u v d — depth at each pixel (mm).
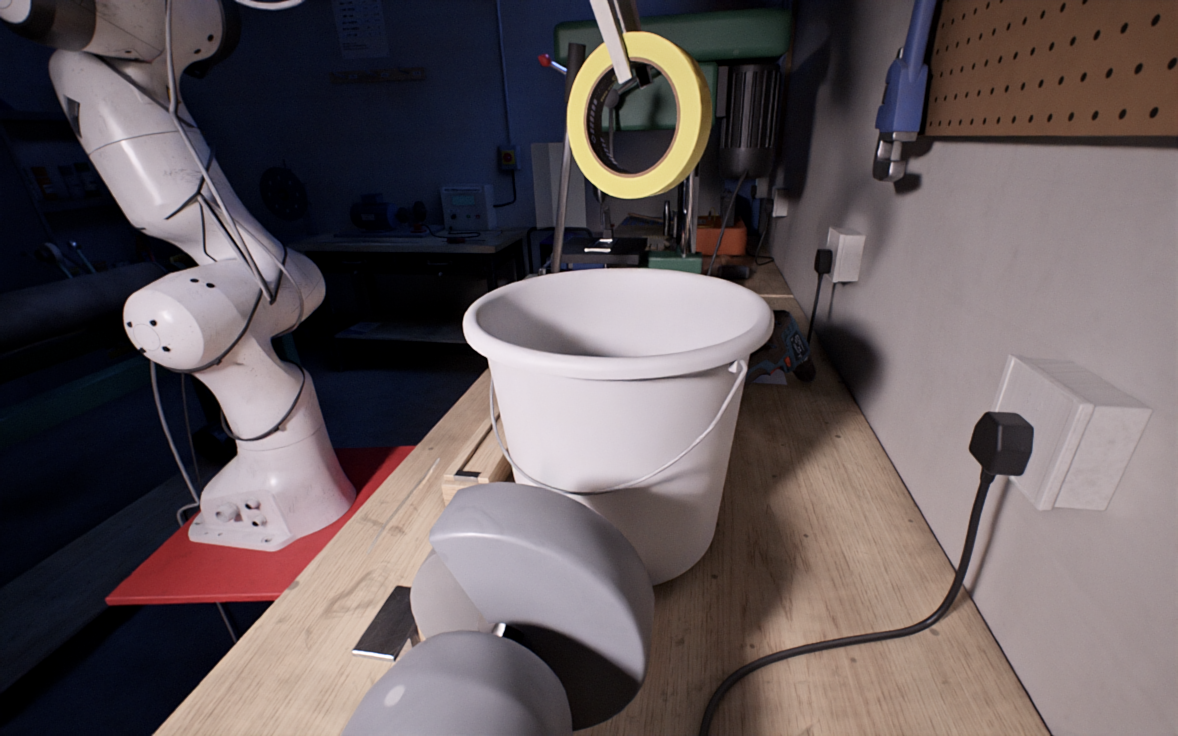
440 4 2754
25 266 2676
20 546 1835
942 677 436
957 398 562
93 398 1236
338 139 3149
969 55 522
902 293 723
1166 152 325
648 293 632
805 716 409
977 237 538
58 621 1293
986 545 496
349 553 585
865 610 498
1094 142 385
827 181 1172
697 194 1143
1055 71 393
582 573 296
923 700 418
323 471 753
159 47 529
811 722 405
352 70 2969
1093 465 346
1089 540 371
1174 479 309
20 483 2186
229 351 598
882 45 854
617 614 305
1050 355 421
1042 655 413
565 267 1703
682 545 508
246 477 711
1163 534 315
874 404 810
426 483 702
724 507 641
